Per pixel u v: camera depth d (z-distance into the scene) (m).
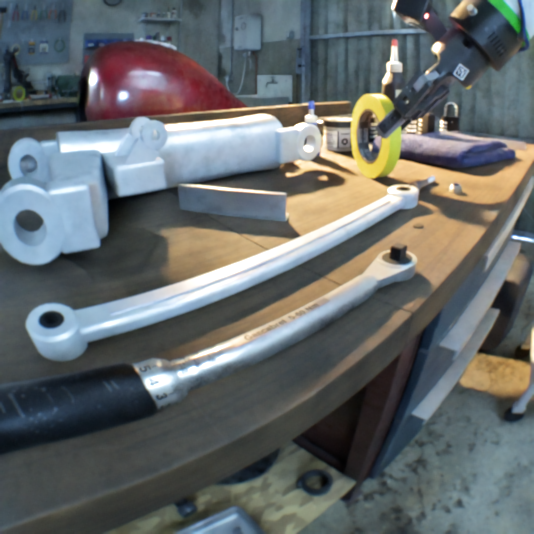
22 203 0.177
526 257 1.025
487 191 0.433
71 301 0.169
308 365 0.150
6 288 0.151
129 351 0.139
